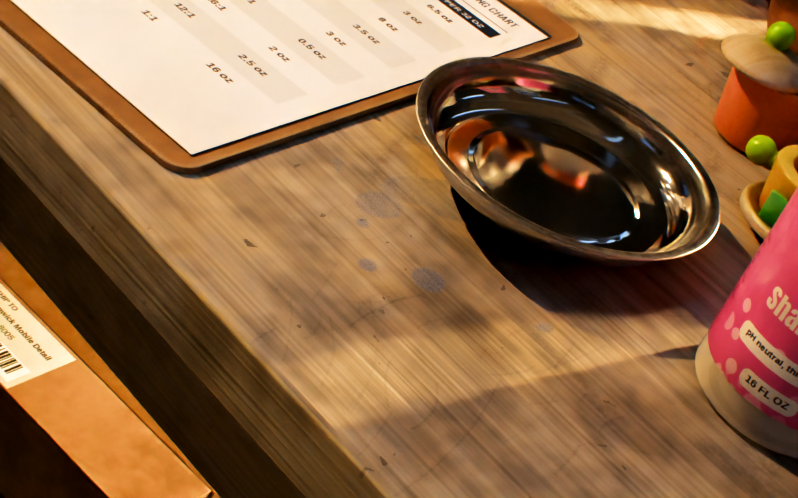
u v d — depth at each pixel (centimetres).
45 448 98.2
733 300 59.4
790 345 56.4
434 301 59.2
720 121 79.2
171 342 56.6
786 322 56.3
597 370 59.4
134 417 101.2
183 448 64.9
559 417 56.2
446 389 55.2
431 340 57.2
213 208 58.9
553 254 64.9
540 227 60.5
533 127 70.9
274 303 55.6
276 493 60.9
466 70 69.5
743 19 93.7
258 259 57.3
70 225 59.6
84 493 96.7
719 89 84.3
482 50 76.8
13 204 70.0
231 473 62.8
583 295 63.2
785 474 58.4
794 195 57.0
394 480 50.5
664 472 55.9
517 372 57.5
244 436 61.5
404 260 60.6
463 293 60.3
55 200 60.0
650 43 85.9
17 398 99.0
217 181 60.4
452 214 64.6
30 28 63.7
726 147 78.9
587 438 55.9
